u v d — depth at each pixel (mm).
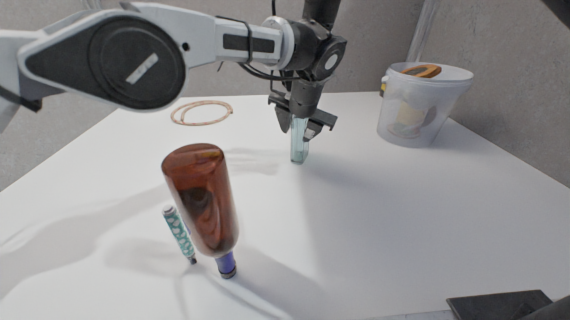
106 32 119
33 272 335
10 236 389
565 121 487
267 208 440
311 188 488
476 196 466
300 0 805
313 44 269
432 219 416
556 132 503
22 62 103
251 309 293
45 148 585
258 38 216
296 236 386
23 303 300
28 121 547
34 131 560
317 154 601
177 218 278
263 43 223
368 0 822
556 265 341
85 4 731
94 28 115
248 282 322
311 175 526
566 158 488
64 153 610
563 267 339
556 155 505
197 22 165
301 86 351
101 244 375
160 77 146
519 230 395
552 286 316
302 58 267
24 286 319
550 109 512
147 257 355
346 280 324
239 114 827
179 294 309
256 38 214
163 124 758
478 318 246
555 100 502
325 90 1021
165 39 140
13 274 333
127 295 308
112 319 285
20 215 428
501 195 468
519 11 563
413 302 300
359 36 894
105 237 386
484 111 667
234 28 194
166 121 778
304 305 297
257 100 950
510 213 427
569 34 474
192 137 682
